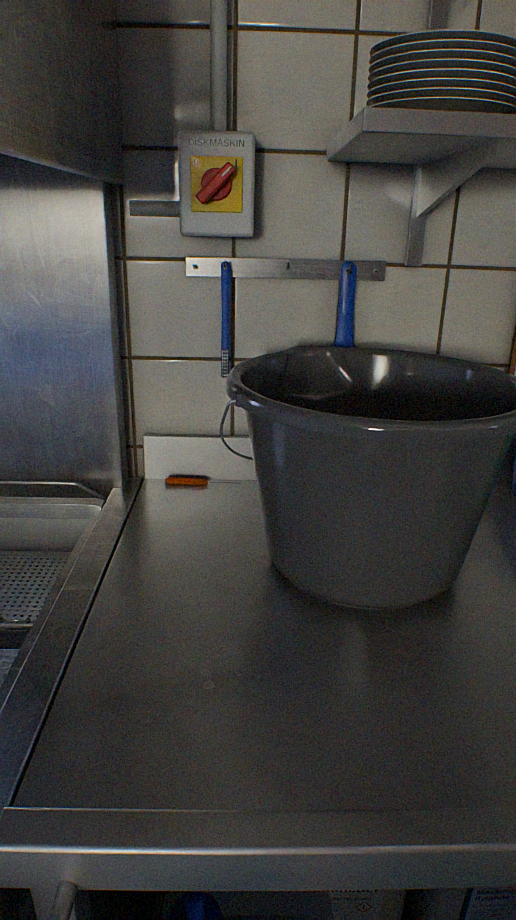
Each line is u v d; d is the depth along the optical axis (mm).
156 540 805
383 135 574
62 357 881
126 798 441
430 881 407
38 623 652
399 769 472
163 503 910
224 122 782
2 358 879
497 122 556
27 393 900
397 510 580
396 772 469
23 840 392
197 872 398
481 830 407
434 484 569
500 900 869
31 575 936
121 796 443
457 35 572
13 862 392
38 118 493
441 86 596
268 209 858
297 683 560
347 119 815
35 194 796
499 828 408
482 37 574
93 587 701
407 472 557
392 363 819
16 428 921
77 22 591
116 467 949
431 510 586
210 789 451
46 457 940
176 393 959
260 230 869
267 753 484
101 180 750
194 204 782
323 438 561
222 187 767
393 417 833
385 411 835
